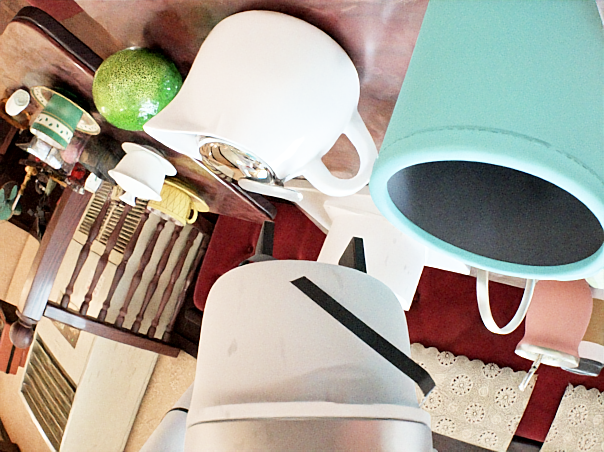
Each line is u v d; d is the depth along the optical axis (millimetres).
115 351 1316
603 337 338
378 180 107
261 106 204
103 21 278
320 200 473
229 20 214
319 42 206
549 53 74
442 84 87
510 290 833
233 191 643
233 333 112
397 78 234
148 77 272
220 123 210
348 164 384
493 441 756
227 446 82
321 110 216
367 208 435
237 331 112
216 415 89
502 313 828
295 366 102
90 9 263
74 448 1173
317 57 206
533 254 124
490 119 74
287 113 208
